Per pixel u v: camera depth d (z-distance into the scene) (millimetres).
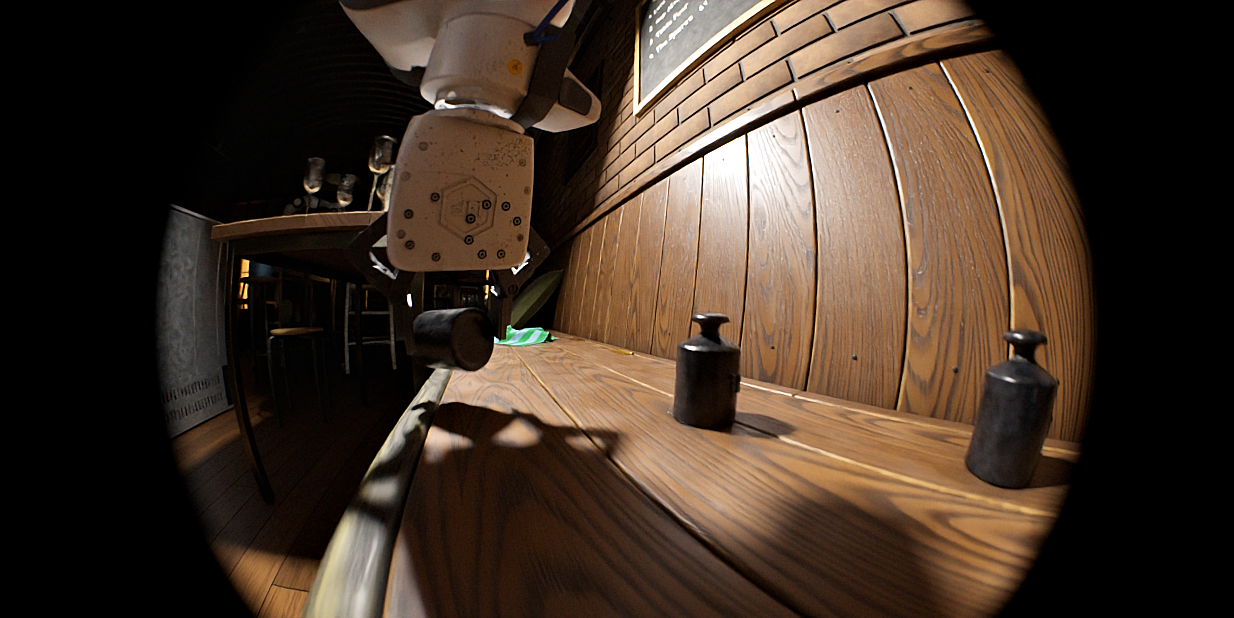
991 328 107
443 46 85
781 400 248
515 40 97
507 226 171
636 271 653
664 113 648
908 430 138
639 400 259
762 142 349
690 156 493
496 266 178
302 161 2287
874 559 51
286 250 312
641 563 72
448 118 112
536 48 109
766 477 120
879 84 170
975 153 97
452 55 88
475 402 222
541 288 1185
